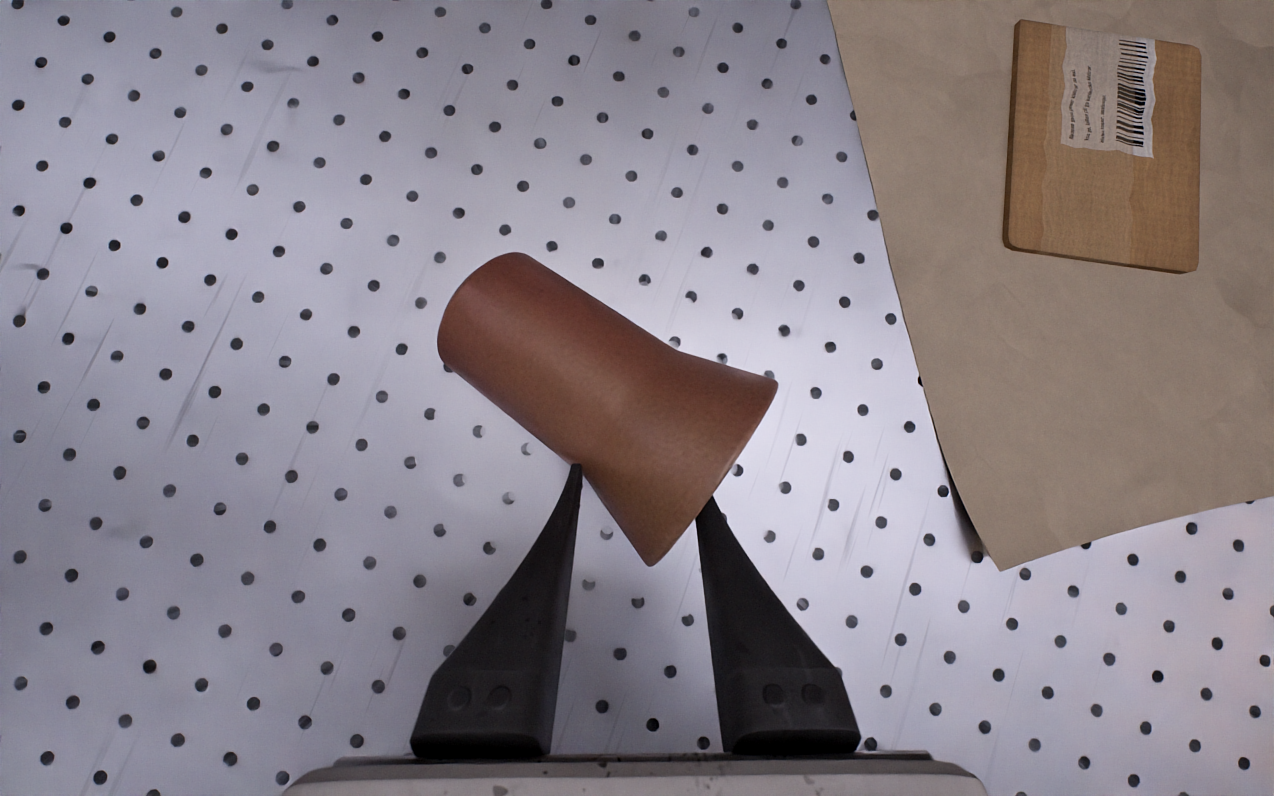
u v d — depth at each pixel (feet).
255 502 0.747
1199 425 0.809
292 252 0.787
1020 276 0.823
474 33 0.835
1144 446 0.801
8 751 0.702
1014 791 0.745
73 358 0.759
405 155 0.809
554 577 0.427
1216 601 0.784
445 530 0.790
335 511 0.750
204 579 0.734
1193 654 0.774
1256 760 0.761
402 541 0.749
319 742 0.717
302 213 0.794
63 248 0.775
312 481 0.753
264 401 0.762
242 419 0.759
